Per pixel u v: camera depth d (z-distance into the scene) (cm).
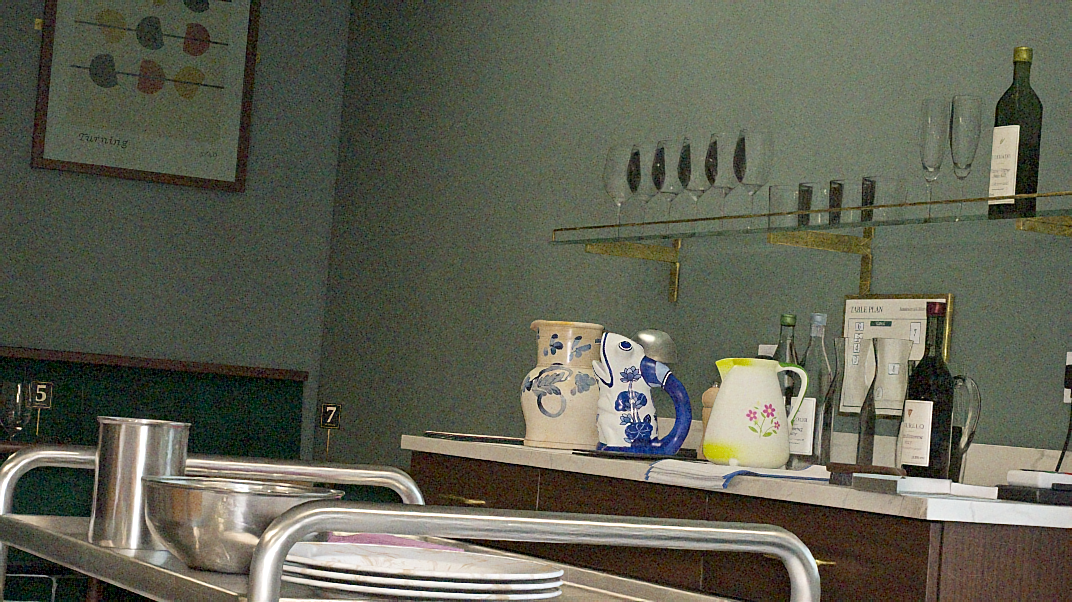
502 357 548.1
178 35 634.8
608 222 506.2
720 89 468.0
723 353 457.1
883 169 413.4
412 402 593.7
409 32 619.1
